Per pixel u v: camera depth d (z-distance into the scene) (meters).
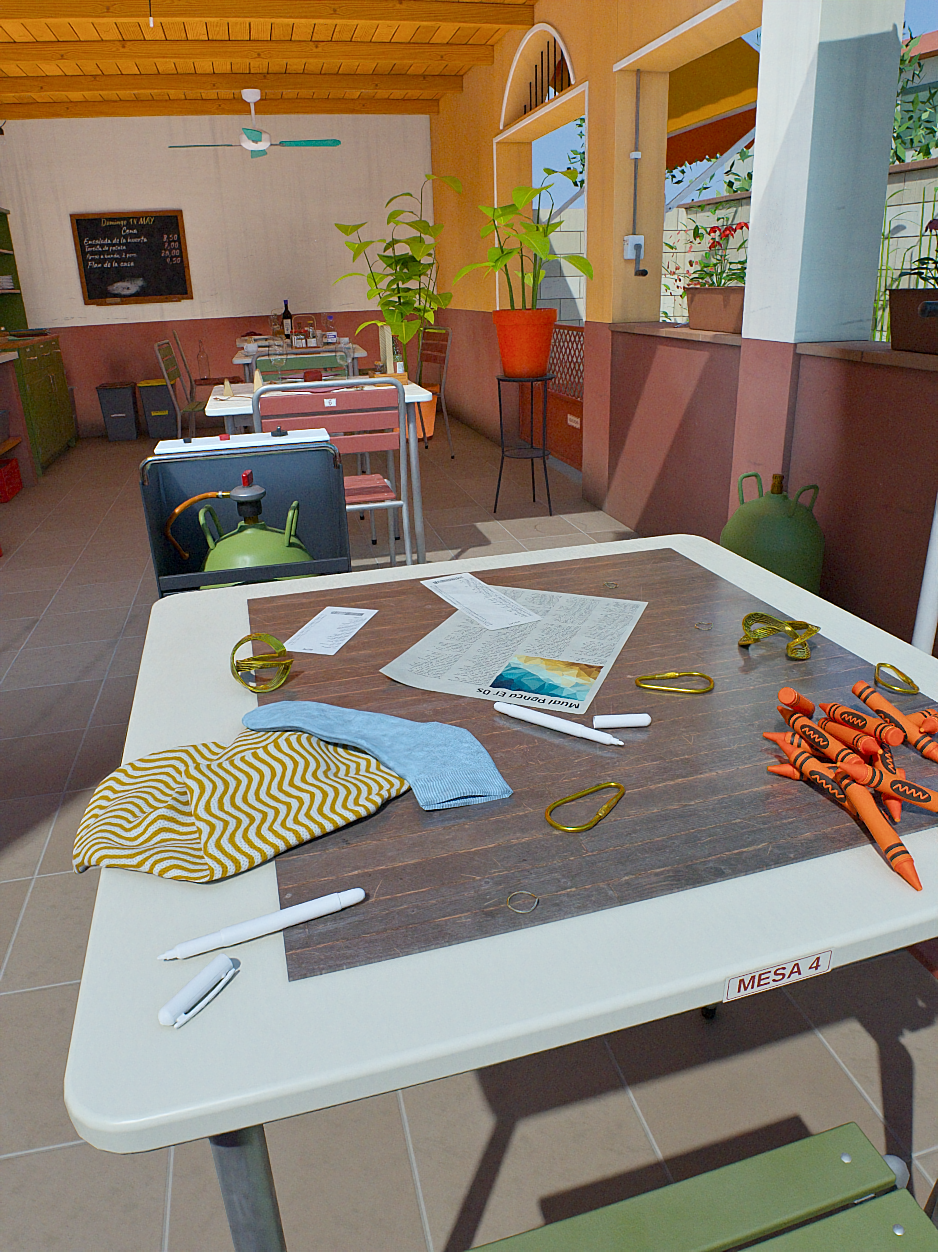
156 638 0.961
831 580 2.533
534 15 4.310
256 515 1.928
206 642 0.945
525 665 0.855
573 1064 1.263
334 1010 0.457
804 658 0.841
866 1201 0.635
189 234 6.771
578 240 7.778
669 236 7.966
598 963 0.483
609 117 3.609
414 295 5.783
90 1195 1.082
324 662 0.878
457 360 6.962
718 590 1.040
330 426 2.607
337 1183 1.097
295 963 0.486
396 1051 0.430
